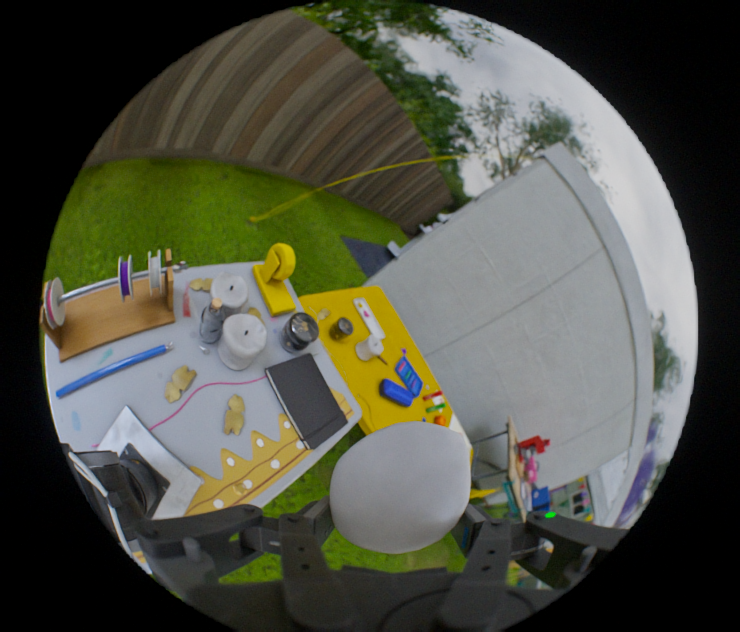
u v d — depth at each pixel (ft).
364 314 2.854
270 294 1.292
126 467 0.188
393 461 0.290
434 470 0.266
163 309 0.714
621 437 2.103
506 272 3.867
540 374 3.842
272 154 4.946
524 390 4.136
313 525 0.190
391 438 0.323
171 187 2.502
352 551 2.105
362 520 0.217
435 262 4.693
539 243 3.253
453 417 3.405
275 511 1.905
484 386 4.715
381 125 5.721
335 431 1.165
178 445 0.540
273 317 1.315
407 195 12.335
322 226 6.672
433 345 5.232
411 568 2.317
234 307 0.891
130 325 0.525
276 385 1.049
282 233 4.935
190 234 2.774
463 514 0.206
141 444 0.374
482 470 5.152
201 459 0.592
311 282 4.909
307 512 0.211
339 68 2.477
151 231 1.978
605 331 2.615
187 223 2.697
